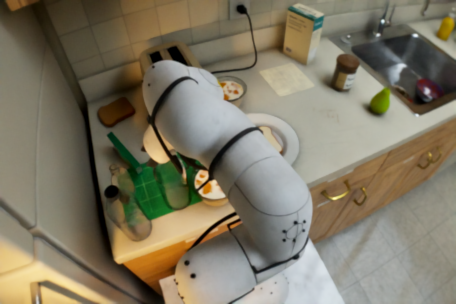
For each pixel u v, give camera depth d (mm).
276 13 1026
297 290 724
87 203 699
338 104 923
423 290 1329
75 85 935
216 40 1012
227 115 332
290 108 917
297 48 1041
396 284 1372
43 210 430
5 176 341
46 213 437
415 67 1305
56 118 659
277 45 1136
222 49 1053
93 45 849
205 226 692
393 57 1307
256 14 1000
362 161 802
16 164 384
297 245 302
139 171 764
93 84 943
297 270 758
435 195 1681
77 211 601
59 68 820
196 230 689
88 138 966
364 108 909
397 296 1332
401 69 1337
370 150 802
